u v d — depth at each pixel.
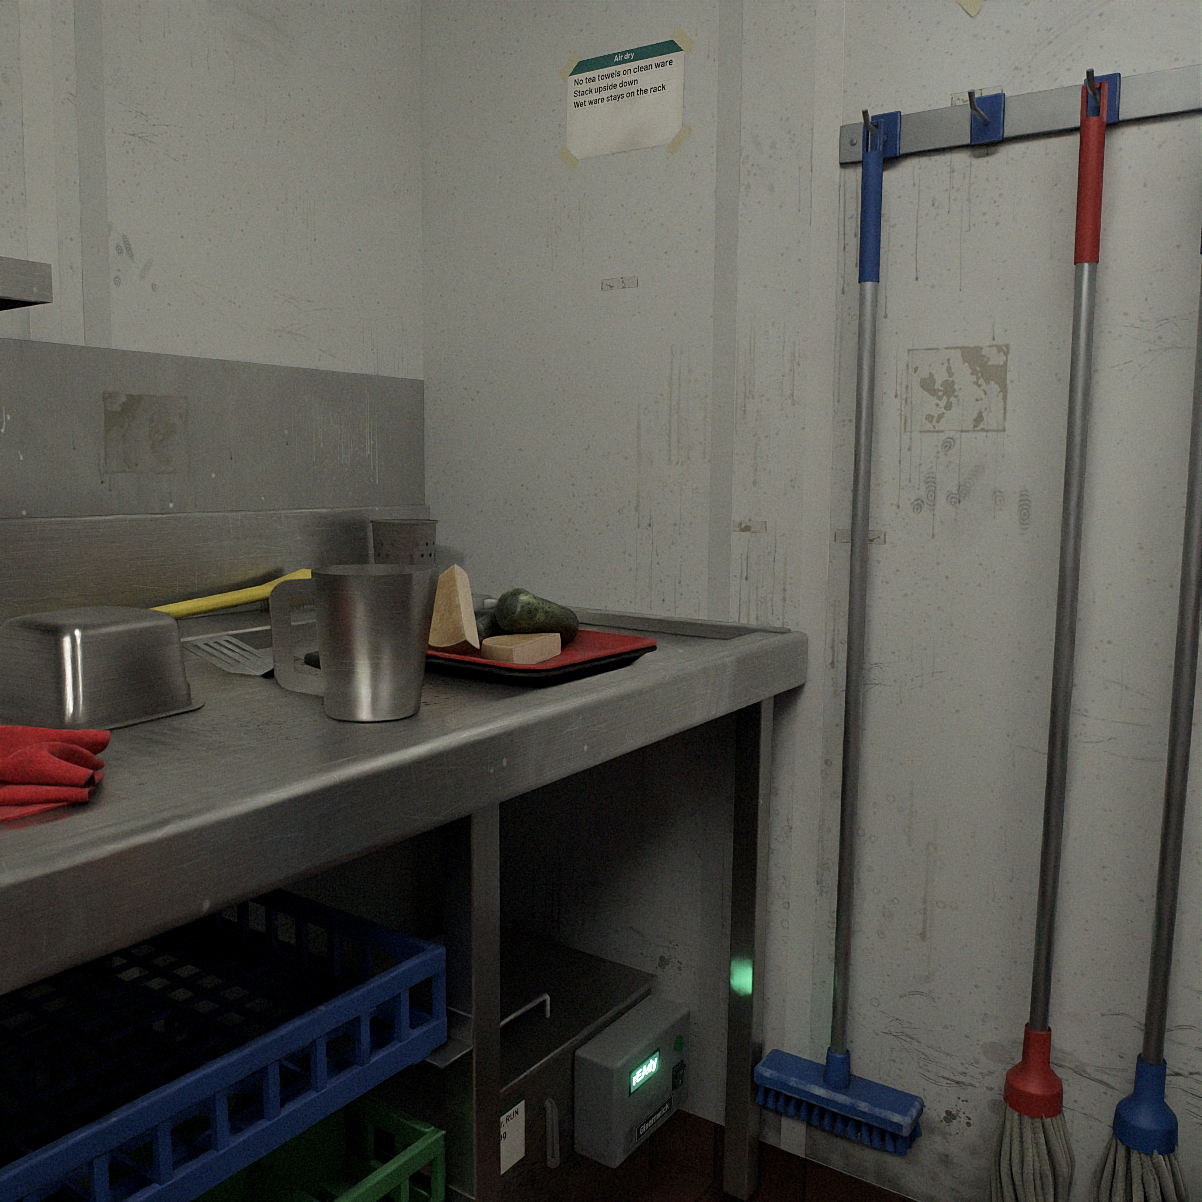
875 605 1.446
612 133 1.612
